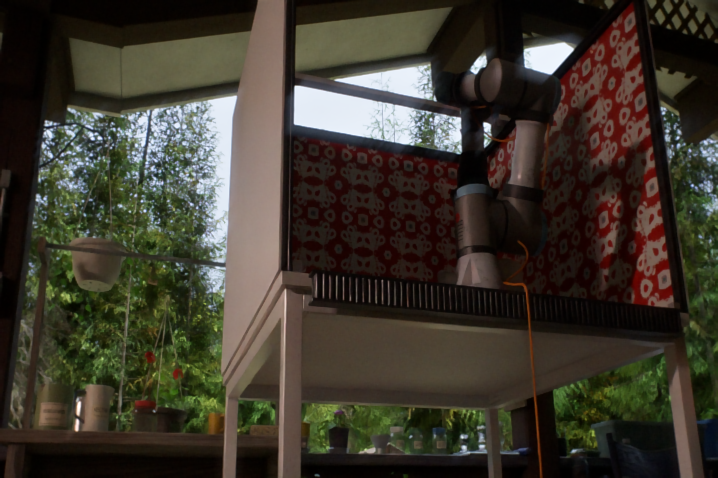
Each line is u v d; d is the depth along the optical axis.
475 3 3.927
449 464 2.995
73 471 2.355
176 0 3.088
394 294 1.161
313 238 2.119
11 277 2.541
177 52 3.559
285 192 1.169
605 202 1.708
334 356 1.607
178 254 22.375
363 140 2.254
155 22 3.026
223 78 3.948
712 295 15.964
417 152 2.312
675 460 3.015
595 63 1.788
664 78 5.222
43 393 2.214
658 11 4.751
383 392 2.024
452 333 1.435
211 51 3.664
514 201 1.429
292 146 1.196
